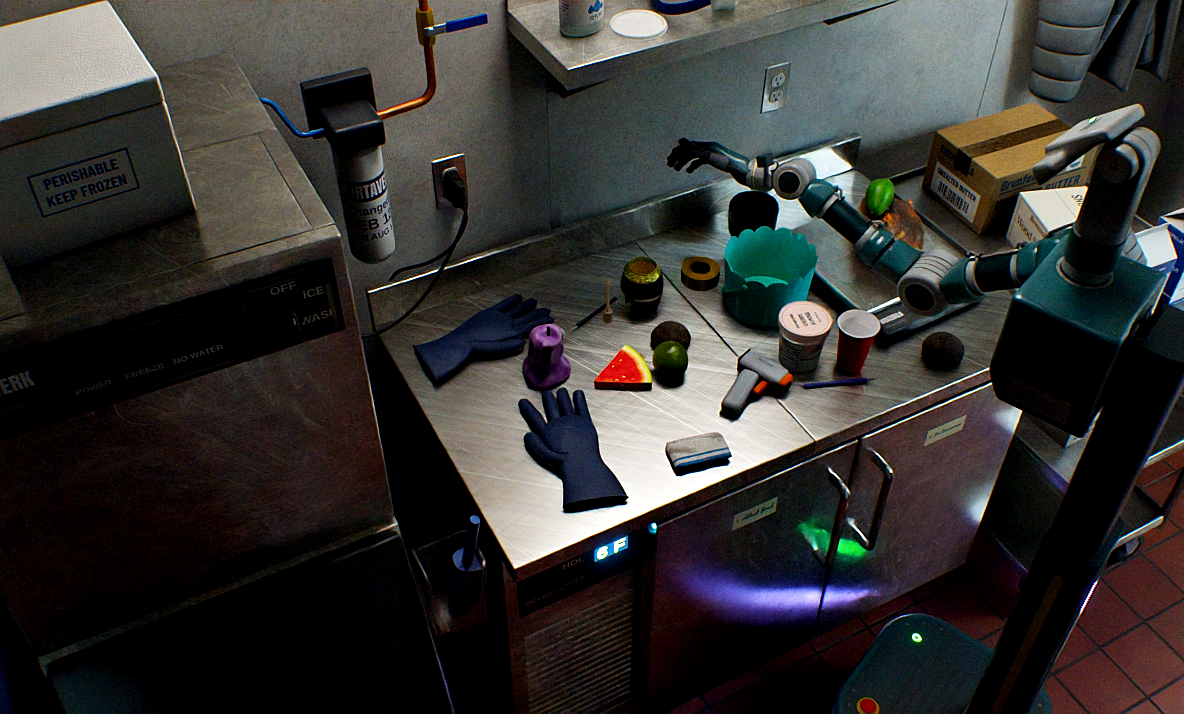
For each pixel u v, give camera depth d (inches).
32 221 54.19
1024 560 108.95
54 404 54.96
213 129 64.43
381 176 78.14
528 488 78.12
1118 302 63.08
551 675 88.74
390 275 90.46
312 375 62.11
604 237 96.54
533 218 93.99
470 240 92.19
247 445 63.00
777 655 101.98
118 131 53.89
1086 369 62.85
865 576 100.59
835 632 111.70
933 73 106.89
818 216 83.53
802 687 107.31
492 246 93.72
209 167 61.64
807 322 84.59
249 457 63.63
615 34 77.76
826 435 81.89
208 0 70.23
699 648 93.69
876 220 82.70
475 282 92.61
